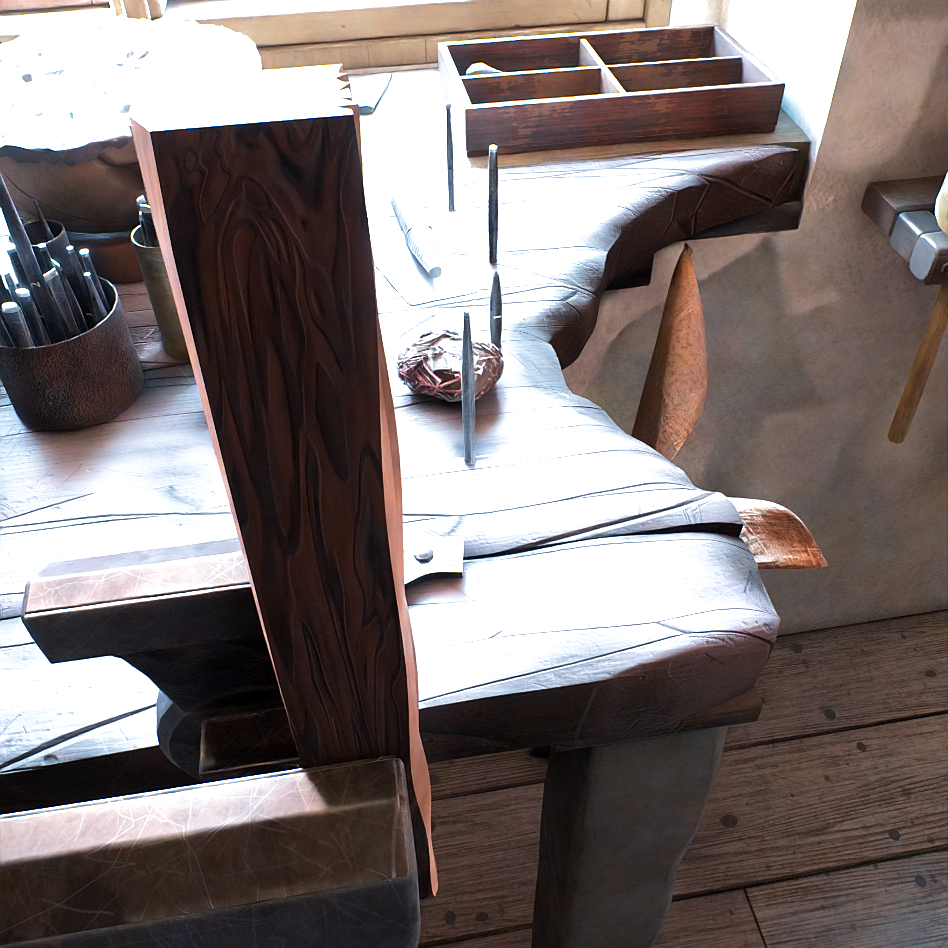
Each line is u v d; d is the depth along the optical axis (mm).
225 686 340
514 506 560
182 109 145
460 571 509
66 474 585
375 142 940
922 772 1376
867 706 1461
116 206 678
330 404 166
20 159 627
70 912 216
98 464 591
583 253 774
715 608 499
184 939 220
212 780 385
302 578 190
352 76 1078
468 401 547
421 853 301
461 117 901
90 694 465
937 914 1226
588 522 548
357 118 146
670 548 532
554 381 661
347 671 210
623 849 651
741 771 1383
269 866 221
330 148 143
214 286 150
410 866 225
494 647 484
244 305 152
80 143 628
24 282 609
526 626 493
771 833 1312
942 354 1164
